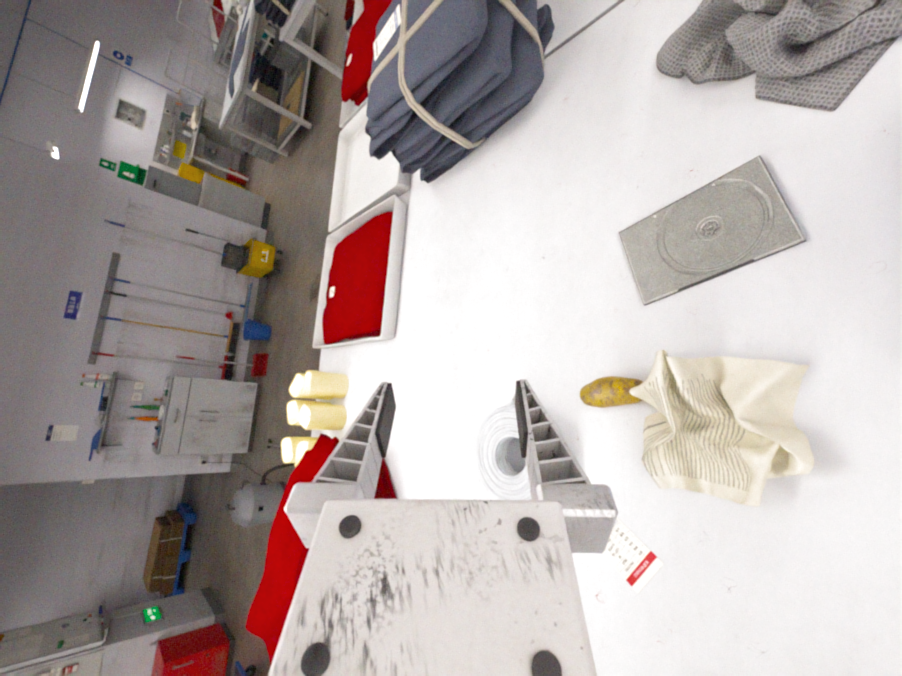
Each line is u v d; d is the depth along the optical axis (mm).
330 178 4064
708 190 538
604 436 594
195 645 3747
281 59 5011
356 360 1203
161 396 4266
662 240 573
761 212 489
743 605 445
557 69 789
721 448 476
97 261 4010
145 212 4324
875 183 423
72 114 5865
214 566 4783
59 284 3803
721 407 478
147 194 4352
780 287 468
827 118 462
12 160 3669
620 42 690
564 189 727
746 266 496
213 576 4746
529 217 779
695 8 601
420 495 882
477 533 103
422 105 828
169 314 4385
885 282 405
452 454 828
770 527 439
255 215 5466
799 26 458
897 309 396
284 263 4729
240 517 3179
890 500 379
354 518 107
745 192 506
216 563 4745
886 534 378
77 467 3770
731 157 530
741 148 523
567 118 749
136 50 6488
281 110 4512
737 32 504
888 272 405
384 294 1090
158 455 4201
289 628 88
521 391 178
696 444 497
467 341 852
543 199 760
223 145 7222
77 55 5971
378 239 1135
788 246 463
